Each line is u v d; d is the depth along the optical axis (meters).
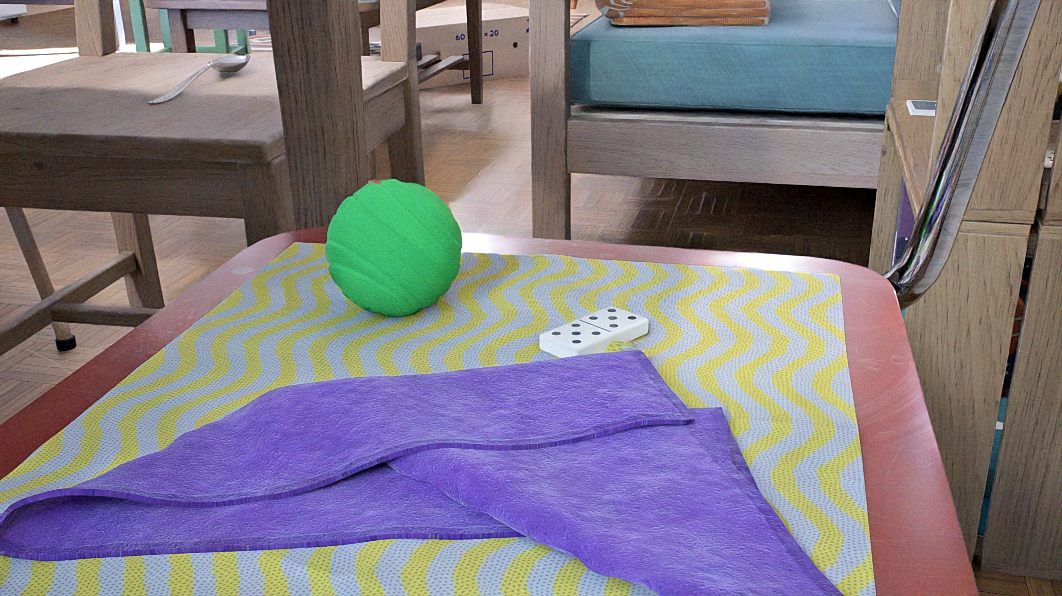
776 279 0.544
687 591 0.296
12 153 0.902
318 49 0.766
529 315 0.498
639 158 1.717
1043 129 0.875
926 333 0.964
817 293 0.526
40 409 0.426
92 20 1.264
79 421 0.414
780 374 0.443
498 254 0.587
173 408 0.423
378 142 1.140
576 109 1.797
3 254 1.966
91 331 1.626
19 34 4.752
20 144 0.895
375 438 0.370
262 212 0.886
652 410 0.391
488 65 3.522
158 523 0.343
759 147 1.662
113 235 2.061
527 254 0.589
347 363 0.459
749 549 0.321
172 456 0.370
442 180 2.392
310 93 0.782
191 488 0.355
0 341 1.137
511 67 3.578
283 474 0.365
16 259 1.939
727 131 1.665
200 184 0.896
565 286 0.538
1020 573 1.031
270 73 1.138
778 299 0.519
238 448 0.378
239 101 1.000
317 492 0.359
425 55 3.371
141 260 1.385
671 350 0.466
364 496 0.356
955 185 0.521
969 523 1.024
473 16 3.072
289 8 0.760
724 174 1.692
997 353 0.955
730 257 0.579
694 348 0.468
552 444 0.377
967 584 0.313
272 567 0.325
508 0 5.702
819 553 0.327
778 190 2.277
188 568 0.325
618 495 0.346
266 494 0.354
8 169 0.928
